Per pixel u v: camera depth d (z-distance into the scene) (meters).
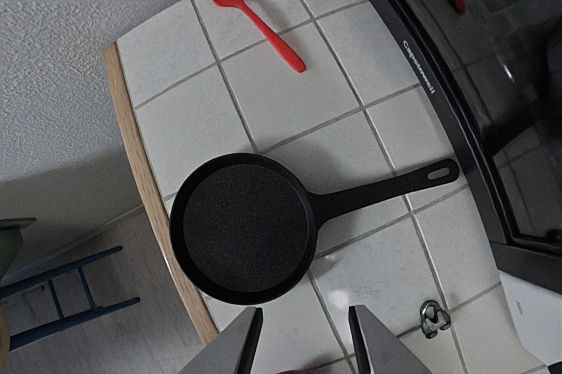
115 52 0.282
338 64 0.252
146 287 1.216
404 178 0.226
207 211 0.257
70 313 1.271
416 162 0.239
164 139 0.268
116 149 0.578
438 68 0.187
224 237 0.254
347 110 0.248
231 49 0.264
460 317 0.227
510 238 0.177
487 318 0.223
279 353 0.246
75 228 1.010
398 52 0.245
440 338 0.228
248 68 0.261
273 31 0.252
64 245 1.188
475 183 0.198
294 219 0.247
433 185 0.223
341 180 0.246
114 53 0.282
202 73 0.267
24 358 1.304
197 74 0.268
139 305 1.217
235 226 0.253
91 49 0.289
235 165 0.255
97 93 0.373
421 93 0.241
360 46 0.249
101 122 0.451
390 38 0.246
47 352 1.284
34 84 0.287
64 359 1.268
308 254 0.236
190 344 1.179
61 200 0.678
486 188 0.184
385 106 0.244
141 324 1.213
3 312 0.603
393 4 0.197
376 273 0.239
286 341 0.246
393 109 0.243
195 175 0.249
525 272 0.163
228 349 0.071
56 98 0.331
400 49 0.245
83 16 0.241
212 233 0.255
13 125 0.329
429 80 0.202
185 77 0.269
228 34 0.265
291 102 0.255
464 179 0.233
